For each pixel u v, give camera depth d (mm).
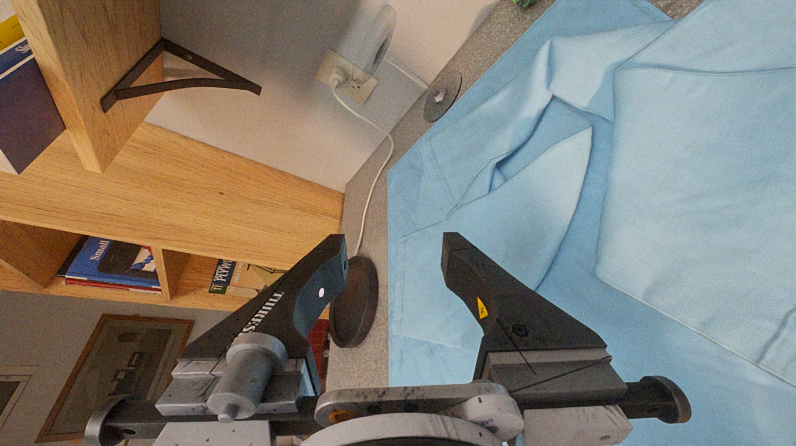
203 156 638
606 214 198
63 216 445
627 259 182
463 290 134
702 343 150
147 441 1359
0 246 557
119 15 328
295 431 76
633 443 160
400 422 52
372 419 53
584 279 209
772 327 130
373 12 432
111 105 371
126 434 74
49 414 1205
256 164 715
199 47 466
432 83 532
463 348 285
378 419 53
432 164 410
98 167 402
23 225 601
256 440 68
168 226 531
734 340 139
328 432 55
